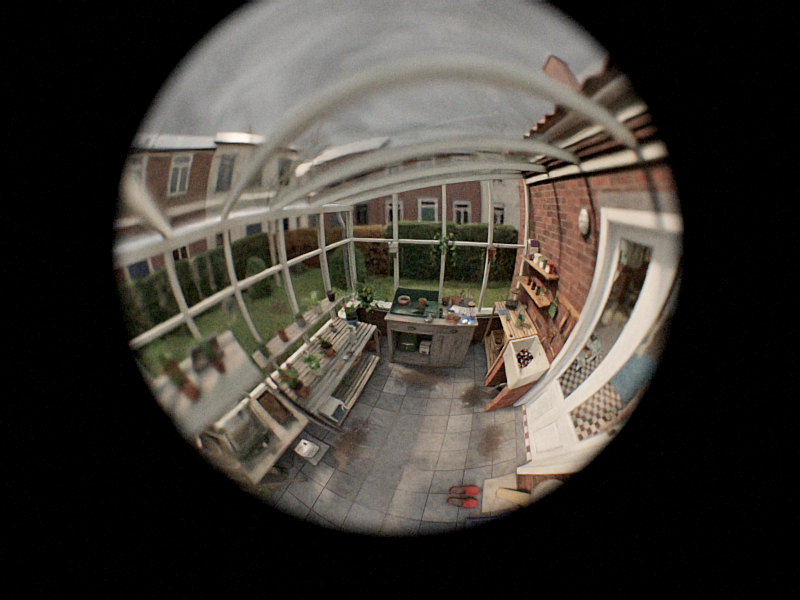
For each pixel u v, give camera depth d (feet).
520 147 1.995
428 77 0.634
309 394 2.335
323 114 0.915
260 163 1.150
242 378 0.726
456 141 2.380
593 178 0.929
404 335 7.089
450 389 4.690
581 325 1.287
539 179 4.015
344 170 3.029
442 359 6.008
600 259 1.021
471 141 2.300
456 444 1.513
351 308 5.859
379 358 6.377
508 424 1.470
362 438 2.108
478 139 2.247
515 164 3.672
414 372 6.037
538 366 2.419
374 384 5.276
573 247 2.387
